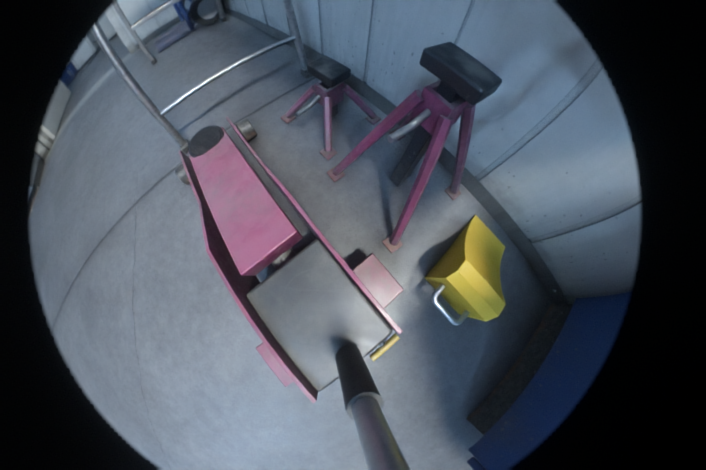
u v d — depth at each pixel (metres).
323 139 0.473
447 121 0.196
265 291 0.254
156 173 0.455
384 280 0.305
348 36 0.400
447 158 0.424
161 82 0.598
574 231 0.232
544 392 0.173
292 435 0.274
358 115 0.497
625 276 0.128
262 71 0.569
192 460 0.221
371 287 0.302
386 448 0.079
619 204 0.129
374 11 0.303
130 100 0.584
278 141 0.473
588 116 0.132
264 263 0.274
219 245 0.292
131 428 0.220
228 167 0.337
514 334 0.323
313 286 0.256
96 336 0.306
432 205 0.417
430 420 0.278
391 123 0.257
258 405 0.295
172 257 0.385
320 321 0.242
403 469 0.060
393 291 0.299
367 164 0.450
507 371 0.297
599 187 0.159
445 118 0.196
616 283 0.152
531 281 0.357
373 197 0.424
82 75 0.972
